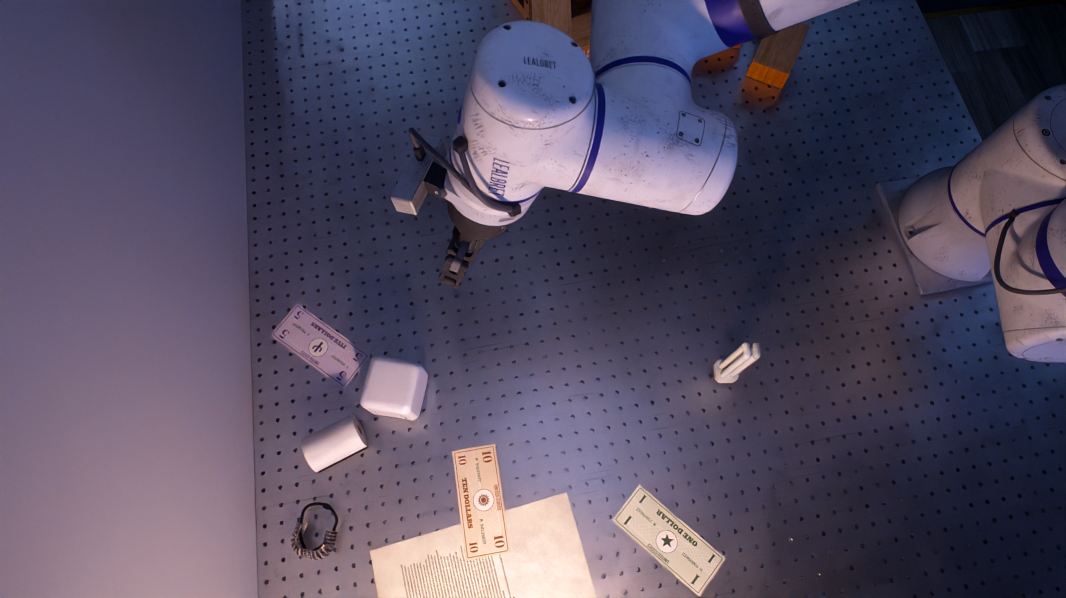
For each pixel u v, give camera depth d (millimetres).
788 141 1156
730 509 949
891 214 1095
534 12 1136
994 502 948
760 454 975
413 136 641
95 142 713
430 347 1036
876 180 1128
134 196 773
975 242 981
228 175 1066
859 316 1046
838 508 948
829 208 1111
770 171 1136
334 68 1220
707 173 577
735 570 921
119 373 686
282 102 1196
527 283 1071
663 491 958
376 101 1194
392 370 942
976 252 996
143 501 690
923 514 946
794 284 1065
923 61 1214
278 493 963
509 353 1031
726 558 927
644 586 916
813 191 1122
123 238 736
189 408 817
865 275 1069
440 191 636
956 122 1166
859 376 1013
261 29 1254
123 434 675
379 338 1042
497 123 513
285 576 925
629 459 974
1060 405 994
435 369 1024
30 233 590
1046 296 775
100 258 687
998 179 878
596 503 954
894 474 963
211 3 1120
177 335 818
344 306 1061
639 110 562
